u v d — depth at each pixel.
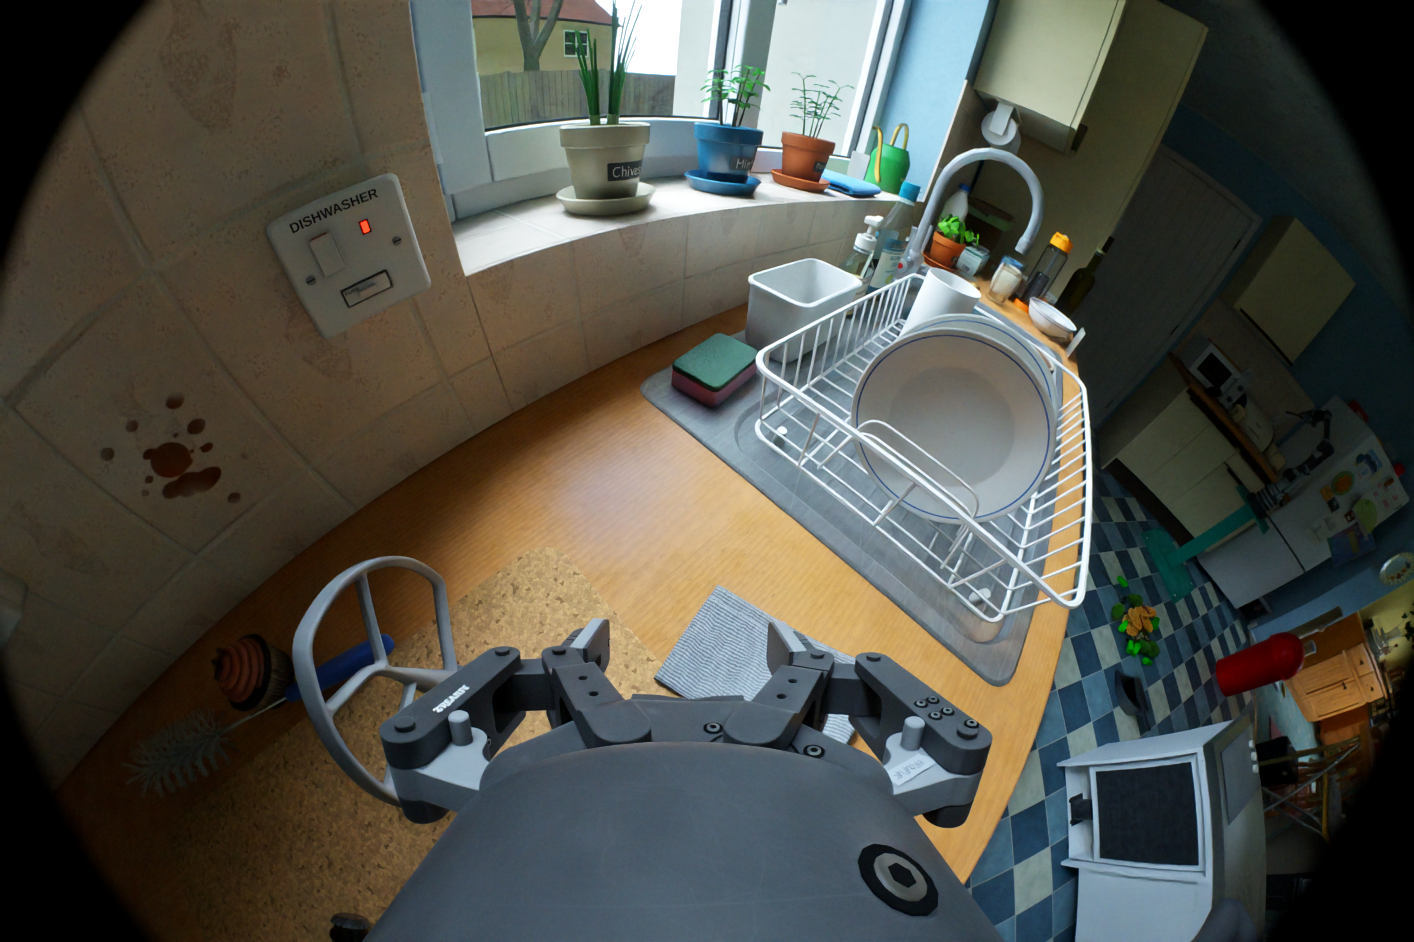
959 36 0.438
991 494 0.258
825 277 0.492
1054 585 0.302
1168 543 1.474
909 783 0.055
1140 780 0.478
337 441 0.231
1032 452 0.219
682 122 0.426
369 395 0.235
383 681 0.198
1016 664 0.249
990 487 0.258
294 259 0.121
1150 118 0.402
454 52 0.188
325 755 0.151
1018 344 0.225
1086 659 1.053
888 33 0.515
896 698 0.081
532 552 0.281
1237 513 0.911
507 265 0.264
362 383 0.225
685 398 0.406
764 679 0.236
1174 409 1.267
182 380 0.104
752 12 0.323
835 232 0.604
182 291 0.082
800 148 0.489
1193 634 1.070
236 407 0.146
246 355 0.138
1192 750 0.359
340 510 0.262
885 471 0.324
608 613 0.259
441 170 0.274
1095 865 0.448
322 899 0.082
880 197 0.663
